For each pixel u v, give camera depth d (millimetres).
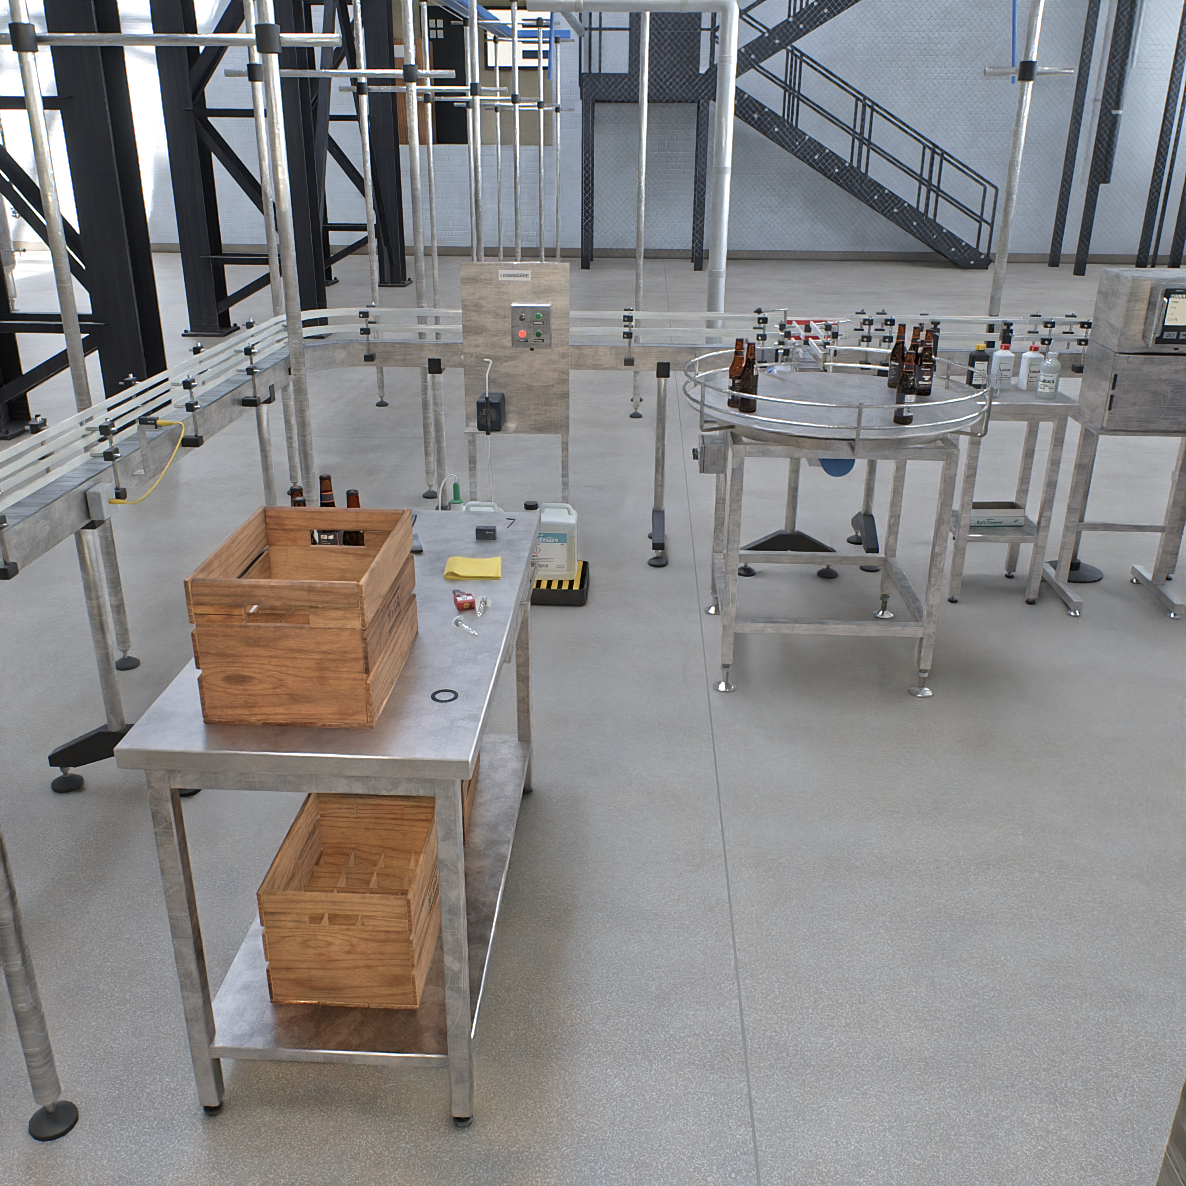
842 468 3732
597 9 6660
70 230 6868
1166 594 4601
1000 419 4395
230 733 1923
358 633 1871
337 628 1871
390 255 13792
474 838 2793
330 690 1915
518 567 2664
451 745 1891
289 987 2242
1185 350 4208
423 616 2392
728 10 6609
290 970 2225
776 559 4468
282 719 1941
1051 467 4446
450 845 1950
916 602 4012
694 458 3962
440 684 2099
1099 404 4372
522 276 4518
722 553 4465
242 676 1913
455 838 1944
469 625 2350
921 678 3897
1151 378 4238
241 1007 2250
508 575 2616
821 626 3831
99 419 3022
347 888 2431
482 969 2357
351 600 1849
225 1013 2235
